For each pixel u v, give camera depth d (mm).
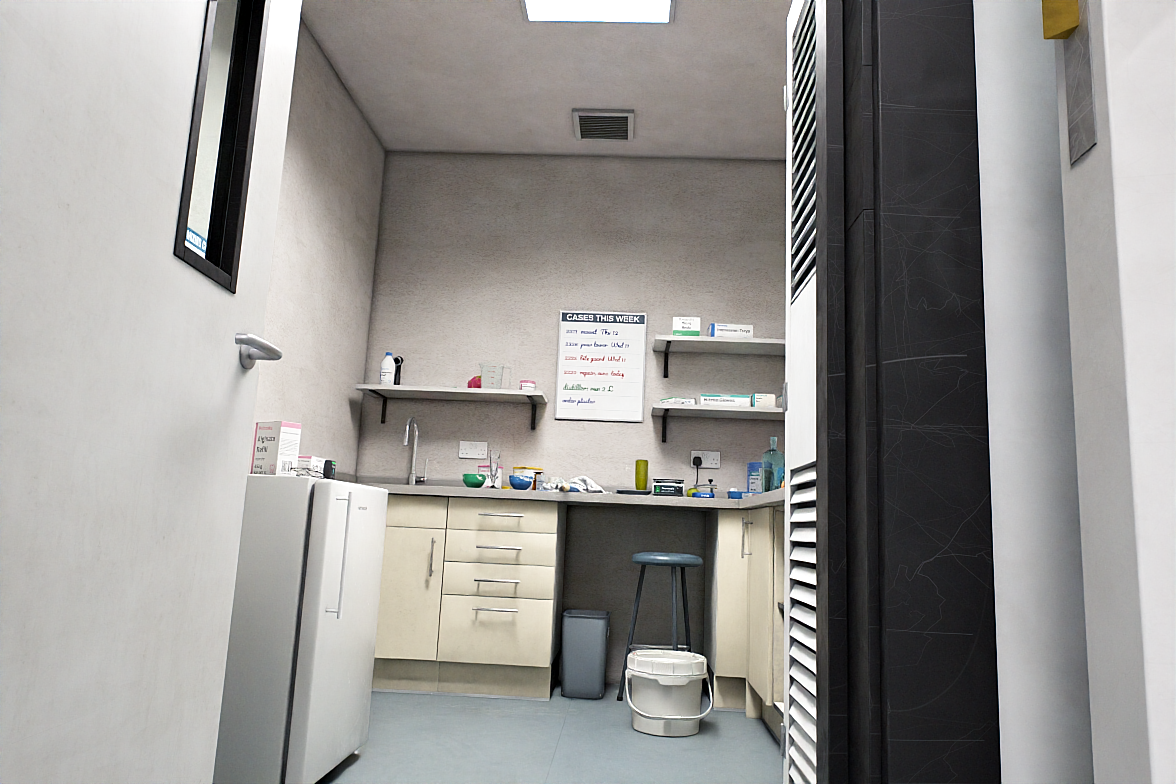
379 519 2671
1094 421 352
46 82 908
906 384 471
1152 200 340
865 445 480
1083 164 368
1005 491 470
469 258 4449
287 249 3330
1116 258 339
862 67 518
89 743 1038
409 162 4558
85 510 1010
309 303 3577
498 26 3384
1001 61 514
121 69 1045
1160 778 303
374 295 4436
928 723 440
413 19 3363
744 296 4349
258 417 3125
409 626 3587
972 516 458
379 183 4484
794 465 1893
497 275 4426
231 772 2116
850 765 486
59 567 965
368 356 4380
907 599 452
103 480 1044
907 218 488
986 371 471
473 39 3483
